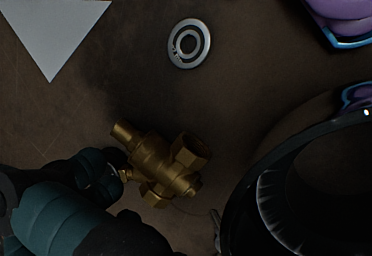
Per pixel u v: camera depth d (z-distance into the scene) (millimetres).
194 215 291
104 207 139
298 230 183
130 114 275
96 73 273
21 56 306
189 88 238
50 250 62
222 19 206
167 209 305
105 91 277
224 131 240
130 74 257
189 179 248
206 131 248
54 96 309
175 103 250
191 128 253
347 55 183
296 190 207
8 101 345
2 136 380
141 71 251
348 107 99
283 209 182
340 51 184
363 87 115
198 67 228
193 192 253
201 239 301
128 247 53
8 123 363
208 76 227
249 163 138
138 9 230
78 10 252
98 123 297
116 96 274
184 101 245
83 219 61
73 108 304
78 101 297
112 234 55
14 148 379
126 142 260
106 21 246
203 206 282
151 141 247
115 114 283
